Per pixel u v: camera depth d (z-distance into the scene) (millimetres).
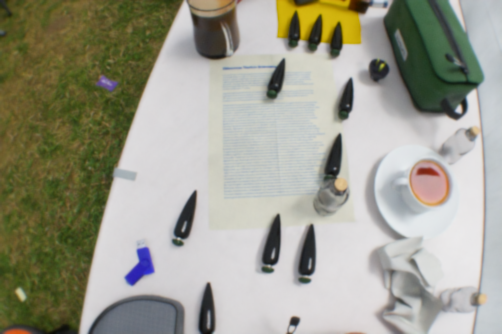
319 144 543
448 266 483
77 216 1216
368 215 509
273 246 469
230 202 510
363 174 529
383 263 462
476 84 476
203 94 568
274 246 469
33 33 1547
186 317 454
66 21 1566
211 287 461
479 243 495
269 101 566
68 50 1496
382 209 492
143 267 465
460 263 484
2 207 1225
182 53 596
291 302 466
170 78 578
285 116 558
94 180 1269
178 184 518
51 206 1239
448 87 471
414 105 565
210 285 461
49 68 1461
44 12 1601
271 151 538
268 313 460
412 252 472
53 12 1597
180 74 581
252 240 494
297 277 478
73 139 1337
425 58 487
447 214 496
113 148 1327
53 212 1231
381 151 543
